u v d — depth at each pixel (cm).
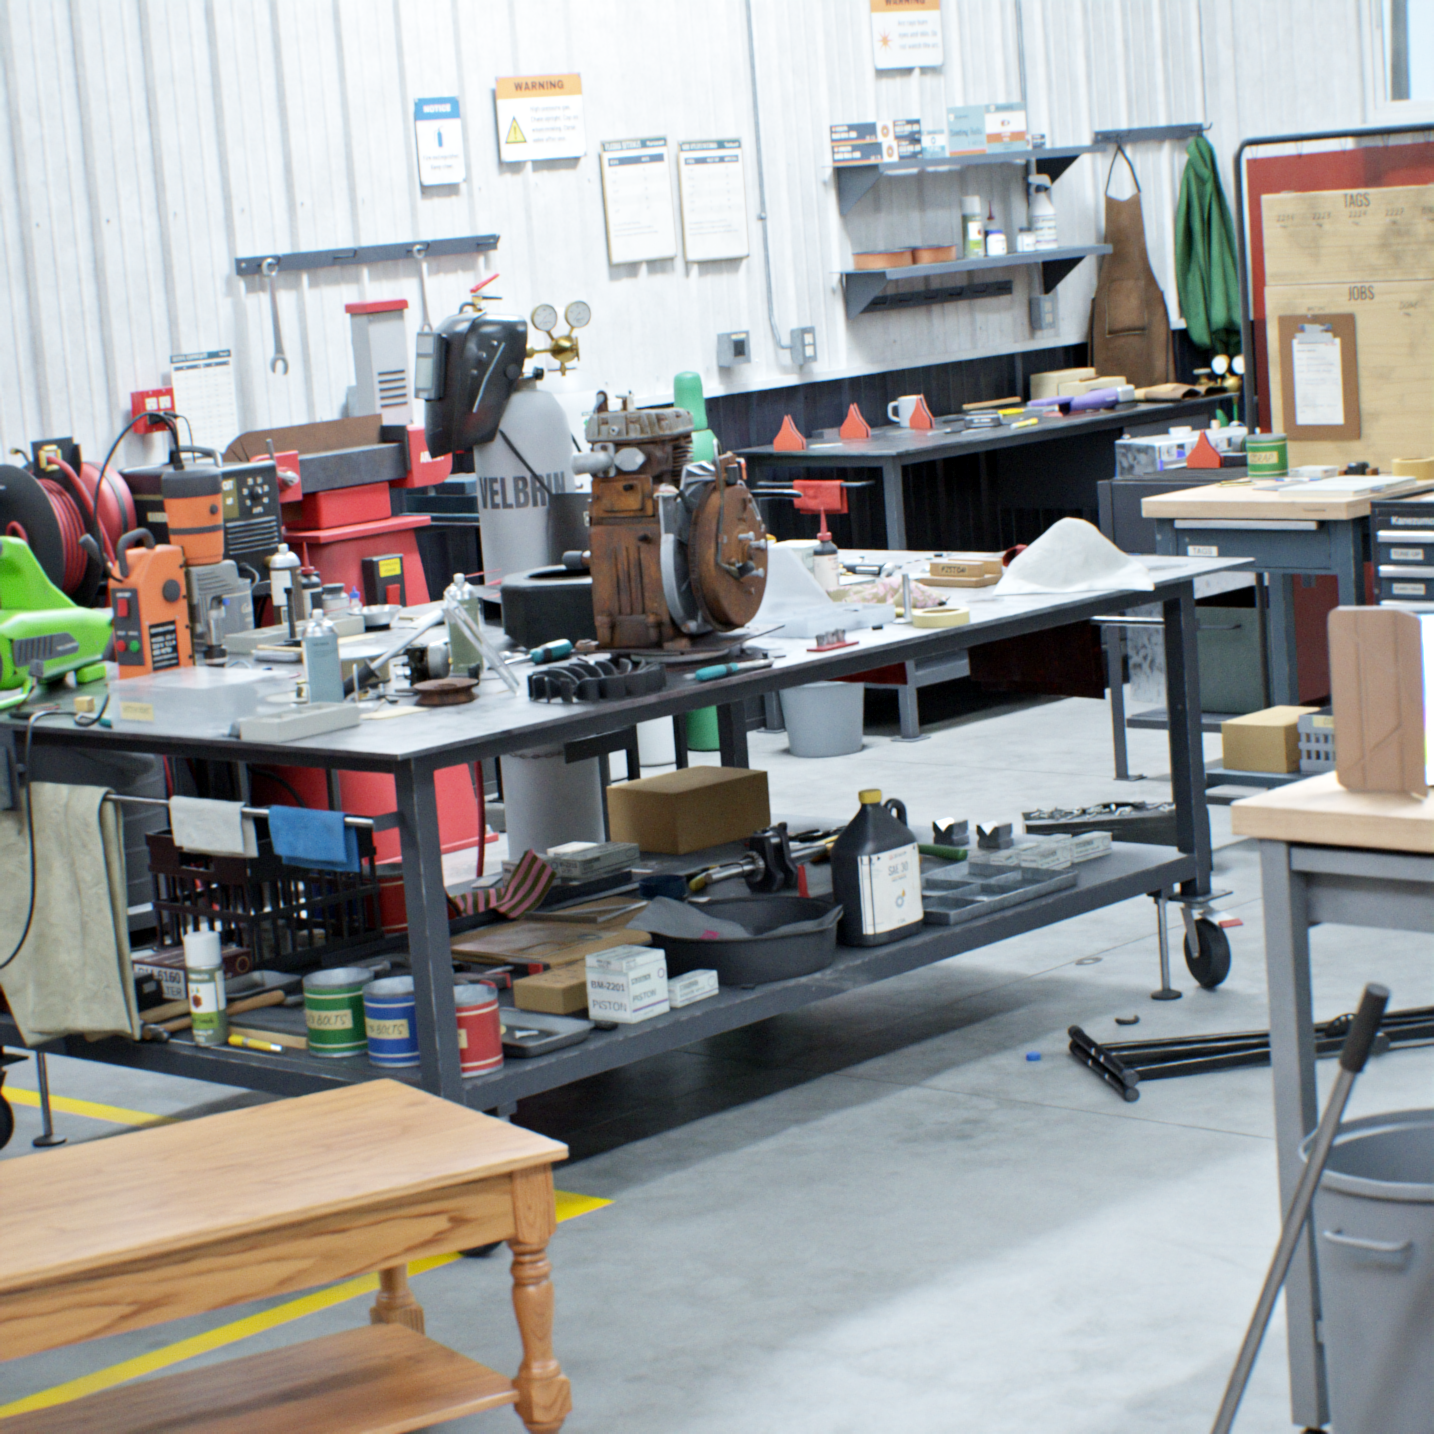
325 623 653.5
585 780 871.5
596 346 1131.1
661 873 809.3
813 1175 669.9
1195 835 786.0
